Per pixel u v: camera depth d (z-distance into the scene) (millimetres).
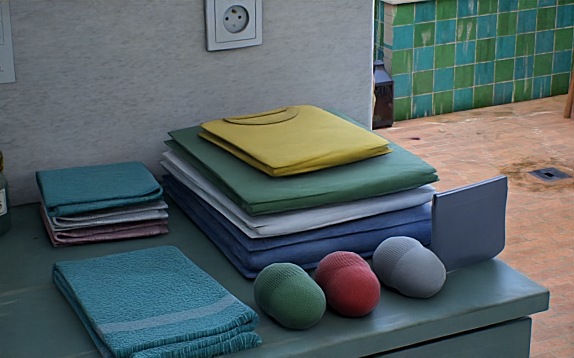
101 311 1237
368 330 1243
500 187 1374
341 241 1383
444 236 1340
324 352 1215
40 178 1514
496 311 1300
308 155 1410
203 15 1618
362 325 1254
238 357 1192
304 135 1478
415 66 4787
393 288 1336
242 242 1363
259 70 1683
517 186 4134
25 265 1405
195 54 1632
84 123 1594
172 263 1354
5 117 1544
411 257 1306
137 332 1199
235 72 1667
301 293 1234
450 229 1343
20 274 1382
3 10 1497
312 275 1371
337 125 1515
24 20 1514
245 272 1359
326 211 1378
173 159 1552
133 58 1595
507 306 1305
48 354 1202
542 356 3009
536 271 3483
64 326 1259
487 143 4569
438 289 1300
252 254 1352
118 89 1599
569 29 5067
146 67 1607
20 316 1282
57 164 1596
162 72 1619
